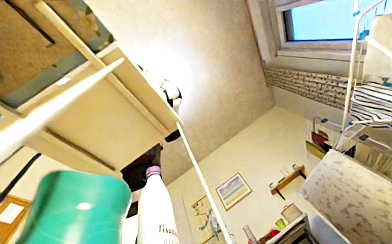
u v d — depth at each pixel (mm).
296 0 1582
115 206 125
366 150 1843
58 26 299
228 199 2214
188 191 2676
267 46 2102
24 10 285
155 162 781
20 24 281
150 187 240
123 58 377
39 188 112
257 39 2190
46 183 112
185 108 2379
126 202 141
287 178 1908
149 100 449
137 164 723
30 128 63
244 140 2883
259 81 2694
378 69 826
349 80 872
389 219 799
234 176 2429
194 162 334
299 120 2606
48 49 321
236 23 2081
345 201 956
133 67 395
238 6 1991
